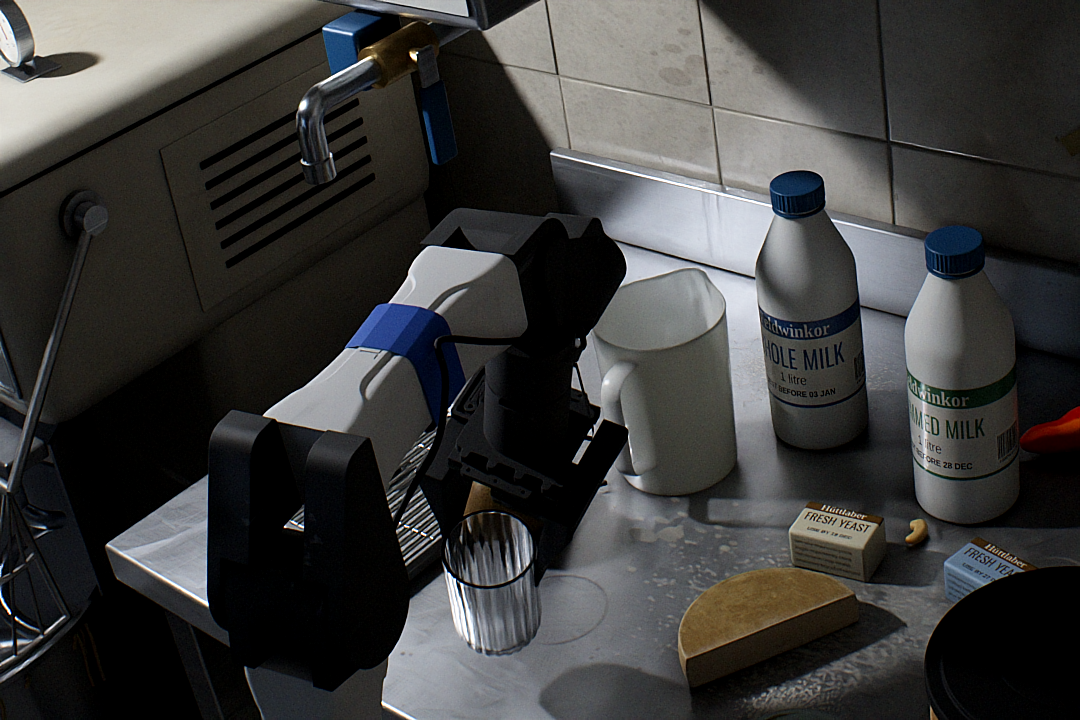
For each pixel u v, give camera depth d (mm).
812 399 1399
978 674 992
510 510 1322
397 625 875
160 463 1862
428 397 935
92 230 1518
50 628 1543
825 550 1264
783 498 1369
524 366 1059
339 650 835
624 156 1789
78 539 1874
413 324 943
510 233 1025
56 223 1516
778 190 1365
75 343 1546
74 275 1511
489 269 991
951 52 1478
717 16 1635
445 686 1213
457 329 963
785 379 1403
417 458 1473
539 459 1117
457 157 1968
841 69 1563
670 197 1735
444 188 2005
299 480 891
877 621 1216
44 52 1688
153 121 1590
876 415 1457
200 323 1664
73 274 1511
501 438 1109
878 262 1589
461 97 1923
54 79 1613
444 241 1027
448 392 927
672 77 1703
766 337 1406
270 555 865
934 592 1236
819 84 1586
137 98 1581
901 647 1186
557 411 1097
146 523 1444
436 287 980
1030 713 954
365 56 1379
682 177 1731
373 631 854
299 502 896
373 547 853
